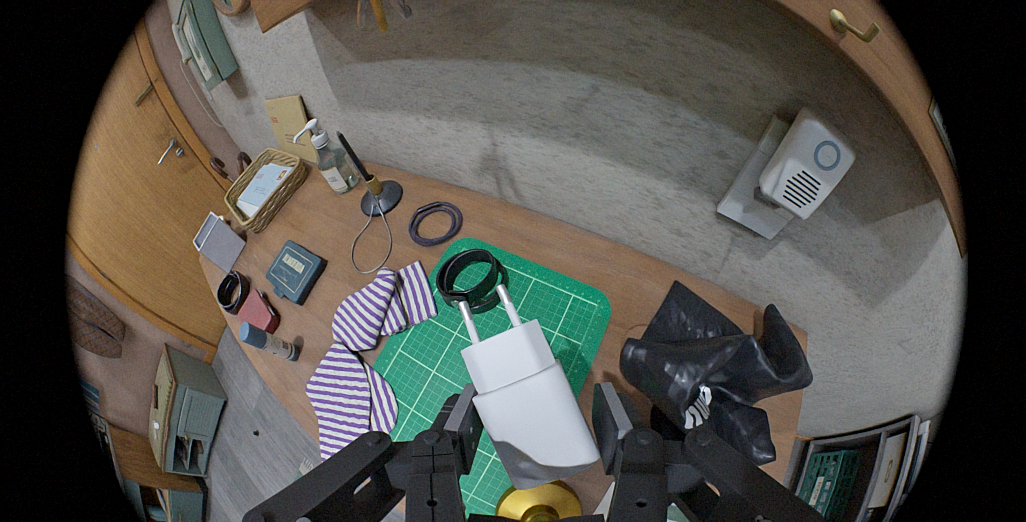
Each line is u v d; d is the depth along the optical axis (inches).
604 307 12.43
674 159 8.82
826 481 15.17
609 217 13.18
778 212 7.32
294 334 12.30
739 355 8.03
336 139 18.06
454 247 14.28
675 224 11.34
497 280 13.30
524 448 3.52
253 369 40.37
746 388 8.07
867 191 3.89
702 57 5.29
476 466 9.41
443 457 2.61
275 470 30.61
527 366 4.04
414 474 2.28
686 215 10.59
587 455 3.42
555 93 8.92
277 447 33.11
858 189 4.22
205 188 31.62
